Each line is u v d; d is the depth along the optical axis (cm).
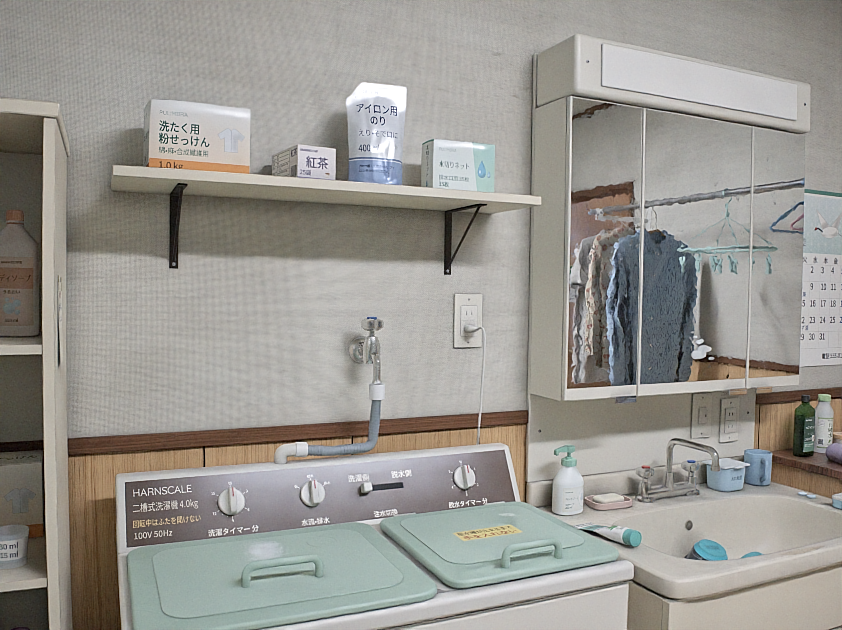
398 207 160.5
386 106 147.2
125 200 137.8
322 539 129.4
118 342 138.2
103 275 136.6
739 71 178.7
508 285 173.8
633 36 186.8
